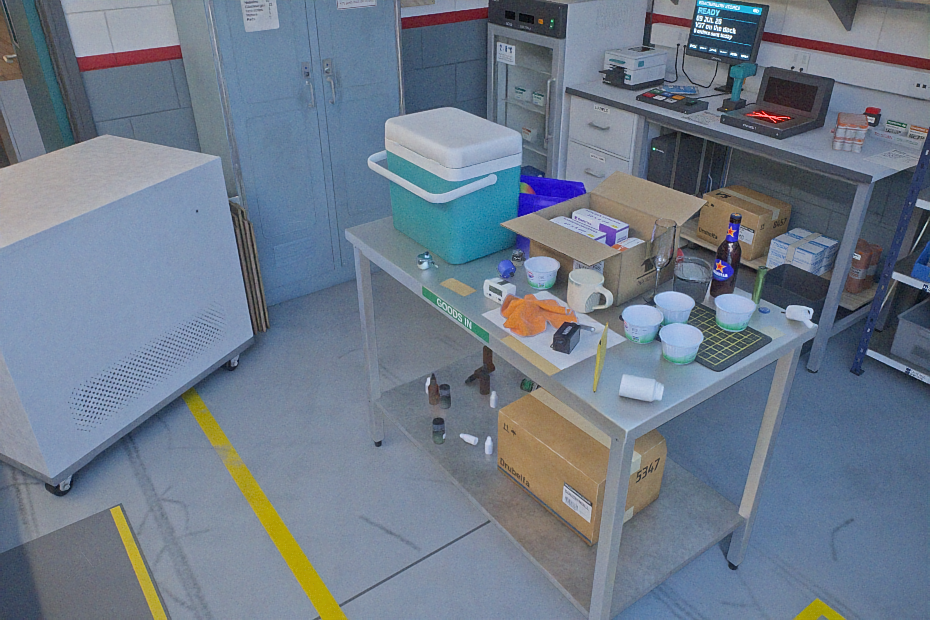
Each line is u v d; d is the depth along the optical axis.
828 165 2.720
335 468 2.626
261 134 3.226
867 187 2.670
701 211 3.707
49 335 2.273
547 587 2.182
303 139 3.353
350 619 2.093
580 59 3.782
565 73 3.761
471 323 1.822
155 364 2.685
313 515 2.434
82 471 2.623
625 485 1.578
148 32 3.202
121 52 3.173
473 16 4.138
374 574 2.227
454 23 4.084
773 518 2.408
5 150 5.128
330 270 3.739
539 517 2.122
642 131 3.454
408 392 2.639
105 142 2.886
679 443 2.728
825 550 2.294
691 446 2.713
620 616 2.095
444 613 2.108
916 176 2.653
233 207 3.135
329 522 2.407
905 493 2.501
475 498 2.189
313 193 3.496
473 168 1.946
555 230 1.892
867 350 3.018
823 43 3.256
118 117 3.273
